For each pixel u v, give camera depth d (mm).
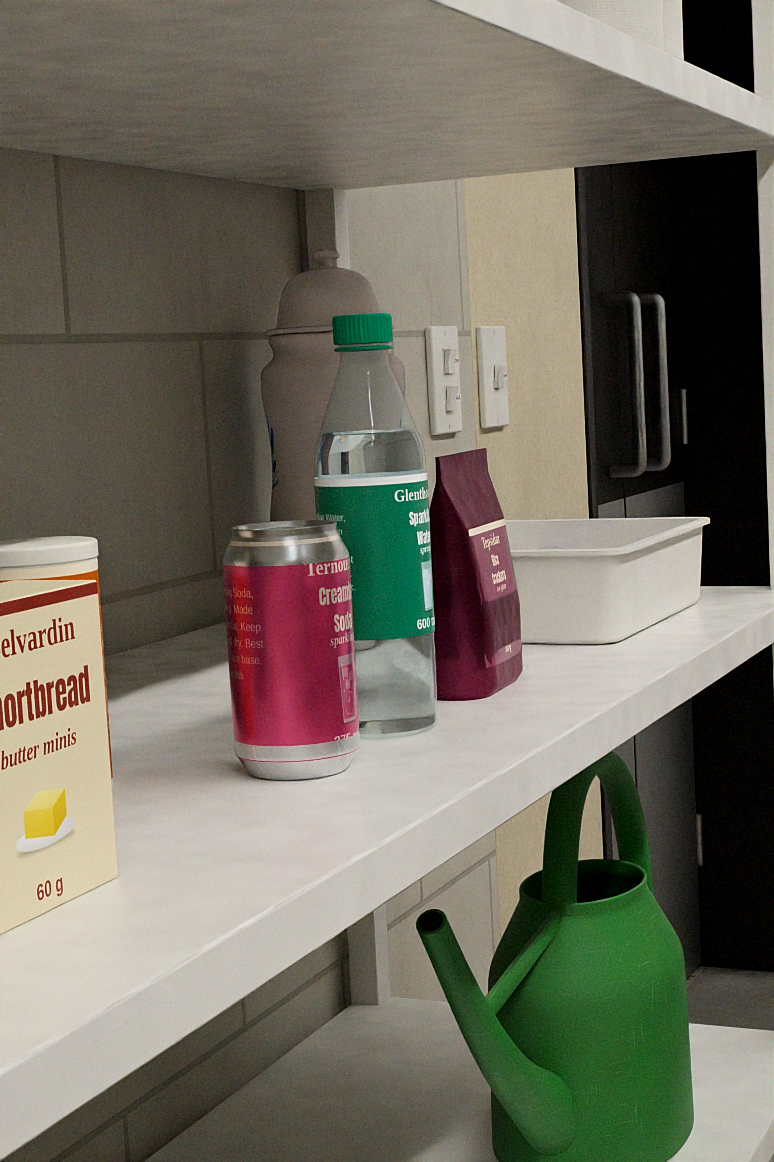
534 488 2383
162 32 939
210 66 1049
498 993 1317
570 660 1324
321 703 971
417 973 2042
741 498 3560
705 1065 1653
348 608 984
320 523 1008
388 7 906
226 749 1072
